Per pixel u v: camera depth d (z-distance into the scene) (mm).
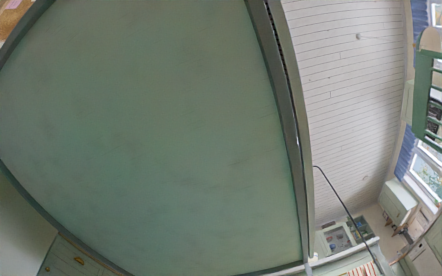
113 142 502
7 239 497
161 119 472
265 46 355
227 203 657
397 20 1496
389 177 2899
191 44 377
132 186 600
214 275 1079
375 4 1437
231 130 498
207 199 641
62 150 509
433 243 1270
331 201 3253
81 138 489
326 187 3011
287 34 351
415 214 2150
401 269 1797
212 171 572
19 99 394
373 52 1774
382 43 1697
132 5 317
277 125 494
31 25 282
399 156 2443
